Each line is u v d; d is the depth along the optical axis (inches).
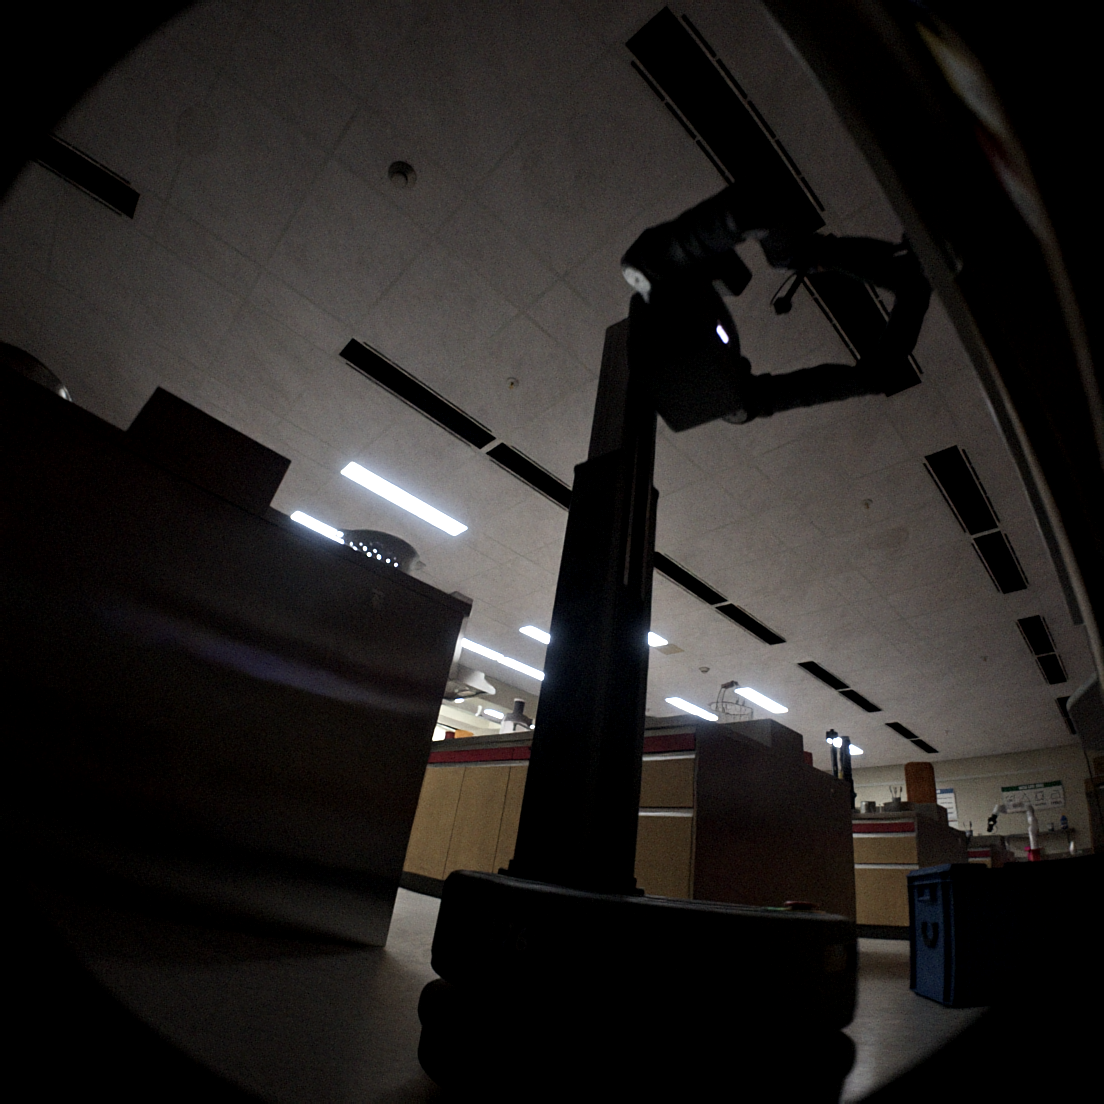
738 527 169.27
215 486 50.75
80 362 144.89
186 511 48.31
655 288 37.11
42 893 29.19
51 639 38.23
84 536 41.92
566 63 76.05
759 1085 13.78
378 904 48.74
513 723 169.32
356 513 194.05
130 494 45.35
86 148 90.85
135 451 46.55
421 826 132.33
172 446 48.97
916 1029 32.64
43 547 39.55
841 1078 15.22
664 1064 14.86
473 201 96.66
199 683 44.86
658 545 184.15
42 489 40.54
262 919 41.92
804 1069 14.60
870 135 19.84
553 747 27.73
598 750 27.15
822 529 164.05
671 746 93.28
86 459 43.54
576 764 26.44
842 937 17.72
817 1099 14.54
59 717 37.05
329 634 54.17
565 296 110.99
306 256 110.08
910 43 16.62
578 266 104.97
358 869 48.68
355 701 53.84
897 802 164.77
